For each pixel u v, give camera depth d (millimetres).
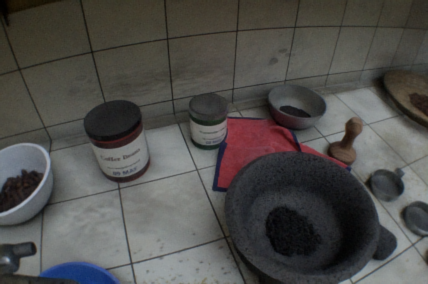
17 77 440
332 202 366
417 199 450
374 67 772
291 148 550
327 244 333
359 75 773
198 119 500
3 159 434
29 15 379
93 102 542
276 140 568
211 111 498
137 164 469
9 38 388
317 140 575
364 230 287
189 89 607
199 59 563
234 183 335
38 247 372
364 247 265
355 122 466
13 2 360
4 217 336
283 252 329
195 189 475
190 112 508
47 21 399
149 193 466
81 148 545
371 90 749
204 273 362
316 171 371
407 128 616
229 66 601
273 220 365
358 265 249
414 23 697
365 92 738
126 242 394
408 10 653
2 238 375
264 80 663
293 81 698
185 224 422
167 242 397
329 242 335
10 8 364
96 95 534
